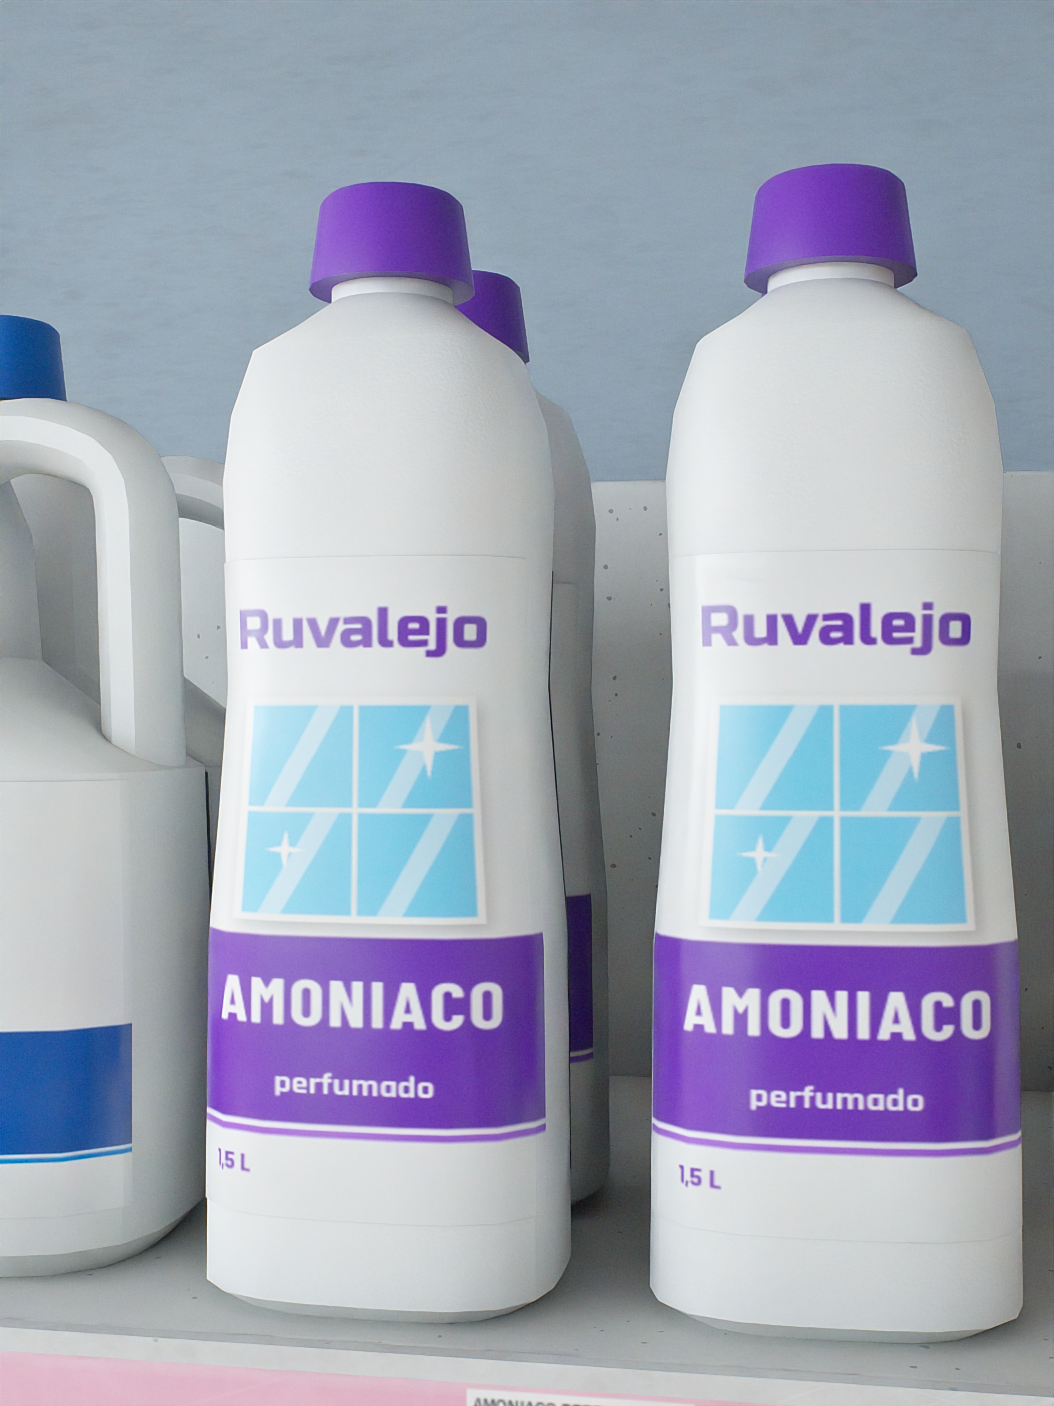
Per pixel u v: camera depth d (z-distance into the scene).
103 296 0.907
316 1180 0.410
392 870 0.408
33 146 0.914
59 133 0.911
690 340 0.852
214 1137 0.425
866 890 0.395
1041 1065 0.663
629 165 0.858
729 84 0.849
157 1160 0.460
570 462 0.506
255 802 0.418
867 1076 0.394
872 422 0.397
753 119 0.847
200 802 0.492
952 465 0.397
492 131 0.870
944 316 0.831
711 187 0.851
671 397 0.854
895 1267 0.393
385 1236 0.407
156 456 0.481
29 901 0.439
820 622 0.398
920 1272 0.392
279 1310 0.420
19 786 0.440
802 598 0.398
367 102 0.882
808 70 0.843
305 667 0.414
